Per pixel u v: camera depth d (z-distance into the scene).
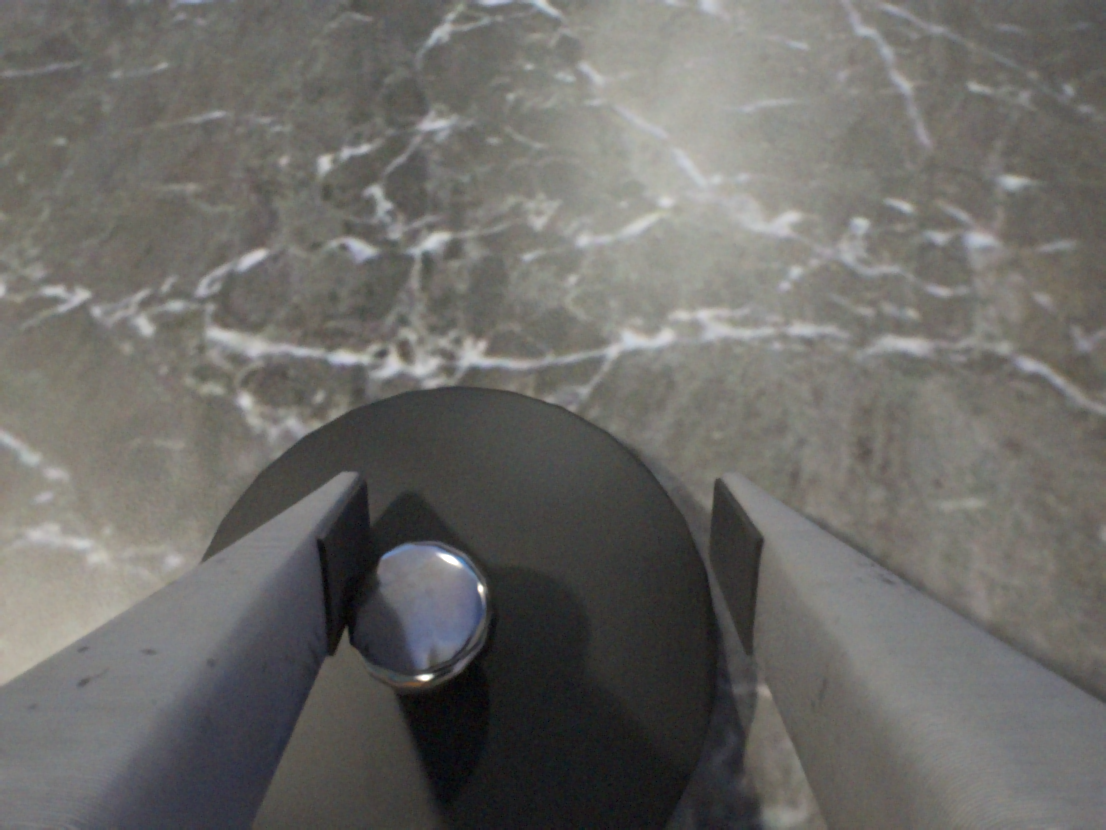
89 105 0.208
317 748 0.129
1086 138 0.190
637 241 0.184
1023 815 0.057
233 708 0.079
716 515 0.135
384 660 0.113
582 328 0.175
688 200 0.188
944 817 0.061
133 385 0.175
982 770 0.062
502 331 0.176
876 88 0.199
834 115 0.196
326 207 0.191
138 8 0.221
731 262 0.180
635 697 0.131
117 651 0.078
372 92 0.205
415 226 0.188
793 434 0.163
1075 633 0.146
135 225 0.192
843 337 0.172
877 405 0.165
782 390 0.167
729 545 0.125
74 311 0.183
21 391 0.175
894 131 0.193
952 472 0.159
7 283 0.187
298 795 0.127
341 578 0.118
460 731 0.129
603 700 0.131
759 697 0.144
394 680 0.112
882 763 0.071
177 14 0.220
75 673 0.074
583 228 0.186
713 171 0.191
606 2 0.215
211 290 0.183
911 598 0.090
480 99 0.203
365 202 0.192
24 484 0.166
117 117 0.206
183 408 0.172
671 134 0.196
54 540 0.161
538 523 0.143
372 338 0.177
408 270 0.183
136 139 0.203
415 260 0.184
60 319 0.182
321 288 0.182
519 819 0.124
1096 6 0.206
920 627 0.083
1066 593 0.149
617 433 0.165
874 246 0.180
